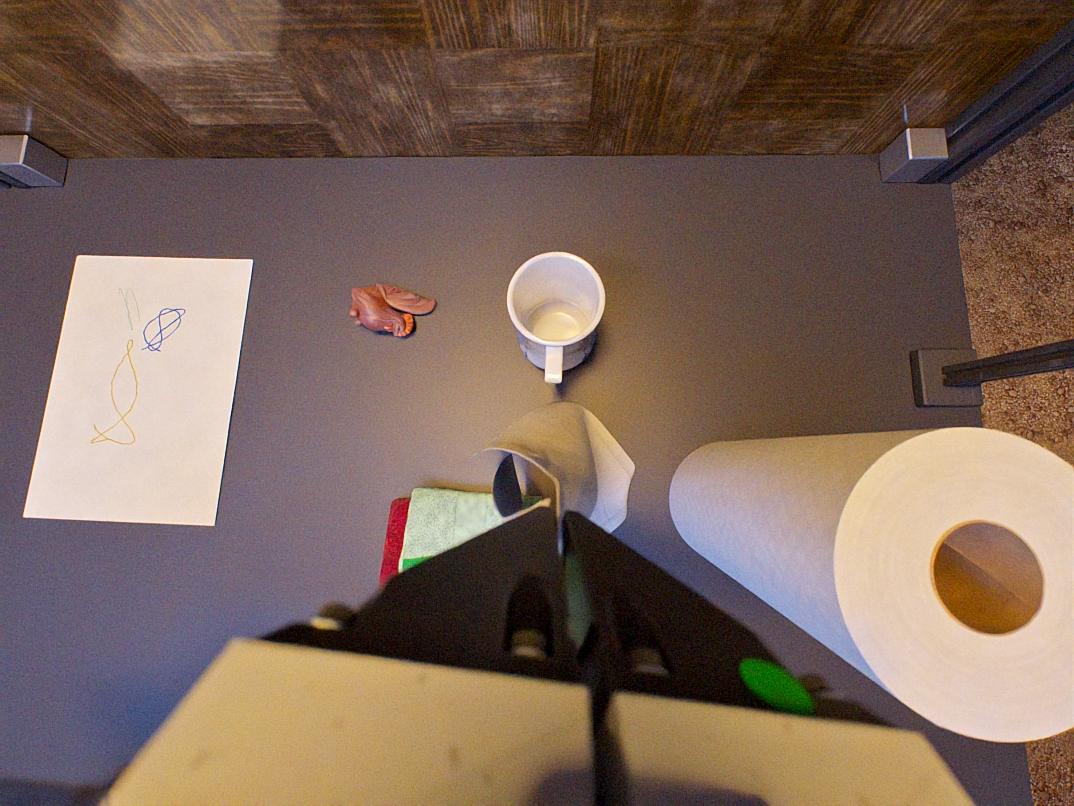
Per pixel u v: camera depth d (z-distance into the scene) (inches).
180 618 14.79
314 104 14.56
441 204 16.77
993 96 13.55
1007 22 11.58
